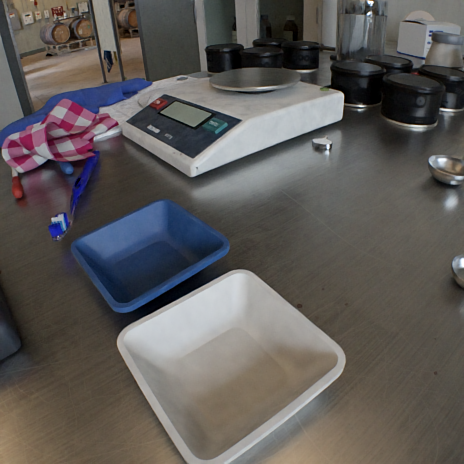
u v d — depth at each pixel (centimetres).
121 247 25.7
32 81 608.1
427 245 24.3
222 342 19.0
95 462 13.7
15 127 51.3
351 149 38.3
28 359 18.4
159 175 35.8
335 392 16.1
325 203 29.7
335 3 101.2
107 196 33.1
